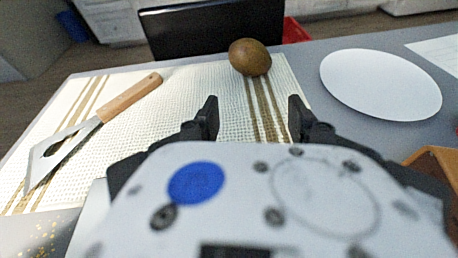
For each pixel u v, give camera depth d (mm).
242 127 308
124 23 1734
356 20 1823
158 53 576
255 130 301
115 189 84
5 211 259
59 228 239
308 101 332
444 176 168
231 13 504
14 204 264
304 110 121
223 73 409
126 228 52
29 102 1535
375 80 345
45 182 282
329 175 64
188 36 543
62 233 234
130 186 67
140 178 70
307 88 354
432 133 267
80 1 1580
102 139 324
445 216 64
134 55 1854
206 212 53
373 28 1694
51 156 299
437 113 288
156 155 83
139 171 74
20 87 1700
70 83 450
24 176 293
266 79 380
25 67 1677
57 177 285
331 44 440
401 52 393
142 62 1750
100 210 168
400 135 270
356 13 1911
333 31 1737
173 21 518
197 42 554
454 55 367
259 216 50
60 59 1972
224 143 88
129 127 336
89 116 366
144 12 507
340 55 396
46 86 1663
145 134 321
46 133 349
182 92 383
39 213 254
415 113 283
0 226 248
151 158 81
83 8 1619
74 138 319
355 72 366
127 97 361
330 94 337
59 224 242
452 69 343
